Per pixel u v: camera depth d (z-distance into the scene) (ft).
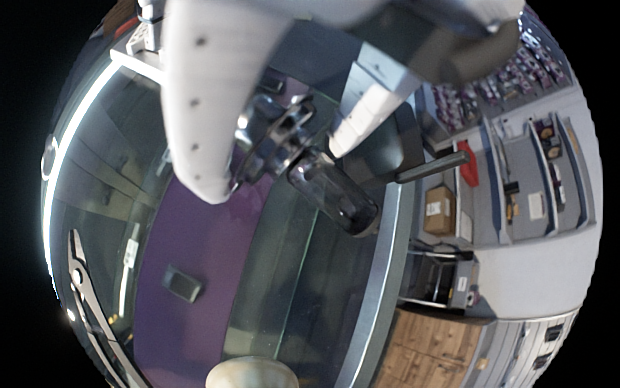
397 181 0.452
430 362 2.793
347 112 0.210
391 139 0.424
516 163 3.678
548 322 1.250
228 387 0.268
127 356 0.175
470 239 4.318
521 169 3.484
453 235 4.842
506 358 1.809
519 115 3.707
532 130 2.808
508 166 3.823
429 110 5.760
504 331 2.360
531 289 2.278
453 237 5.126
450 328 2.917
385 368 3.628
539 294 1.981
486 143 4.961
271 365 0.363
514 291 2.727
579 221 1.298
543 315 1.555
